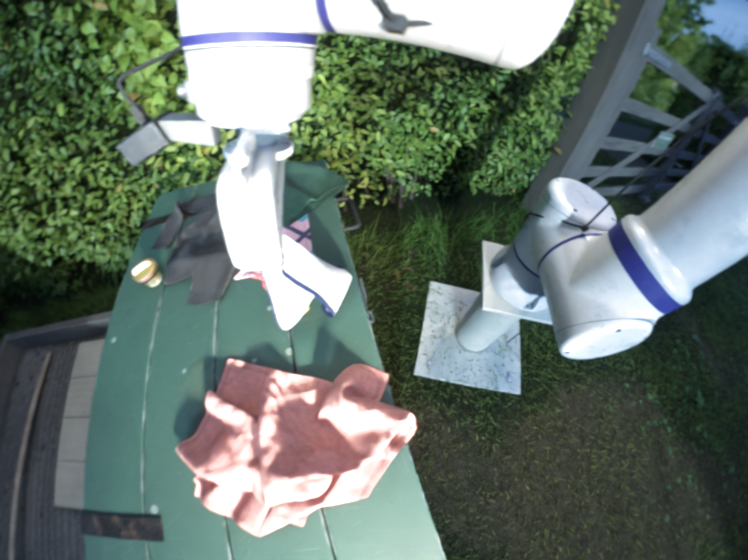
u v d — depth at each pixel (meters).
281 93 0.145
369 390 0.306
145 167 0.803
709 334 0.927
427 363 0.865
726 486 0.420
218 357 0.324
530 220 0.482
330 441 0.261
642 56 0.640
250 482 0.217
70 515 0.364
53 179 0.565
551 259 0.398
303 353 0.340
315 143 0.879
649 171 1.434
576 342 0.312
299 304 0.300
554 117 0.988
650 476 0.559
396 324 0.971
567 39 0.746
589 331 0.293
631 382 0.806
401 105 0.942
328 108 0.808
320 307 0.386
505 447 0.696
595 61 0.743
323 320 0.373
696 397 0.713
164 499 0.197
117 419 0.242
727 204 0.148
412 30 0.117
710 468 0.507
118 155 0.708
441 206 1.428
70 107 0.482
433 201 1.452
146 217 0.861
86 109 0.469
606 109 0.837
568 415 0.748
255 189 0.141
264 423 0.244
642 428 0.681
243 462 0.224
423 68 0.825
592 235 0.357
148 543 0.159
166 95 0.549
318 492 0.217
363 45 0.733
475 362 0.873
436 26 0.110
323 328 0.365
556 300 0.369
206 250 0.423
